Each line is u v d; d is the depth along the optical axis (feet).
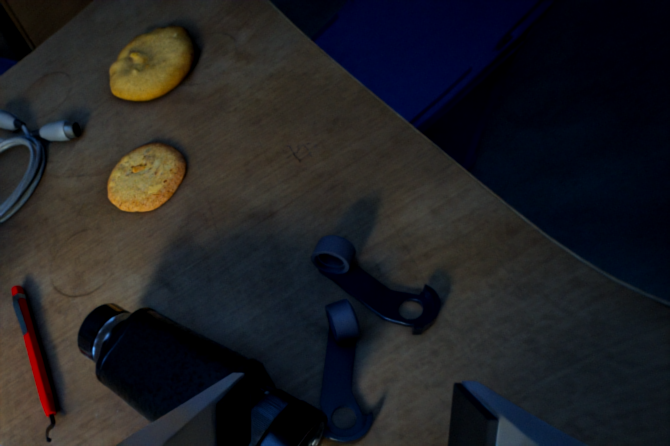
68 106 1.379
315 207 0.957
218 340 0.921
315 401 0.812
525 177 3.543
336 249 0.811
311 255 0.919
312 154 1.008
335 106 1.036
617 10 3.795
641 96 3.510
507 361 0.733
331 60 1.094
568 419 0.679
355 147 0.978
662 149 3.339
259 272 0.946
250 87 1.148
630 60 3.628
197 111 1.180
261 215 0.995
